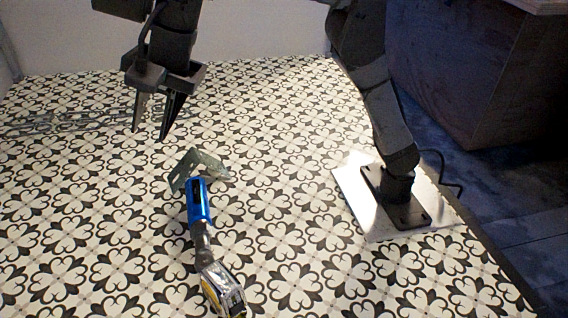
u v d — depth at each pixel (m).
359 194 0.768
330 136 0.937
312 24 1.244
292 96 1.082
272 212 0.733
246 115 0.995
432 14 2.194
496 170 1.977
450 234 0.707
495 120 1.977
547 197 1.829
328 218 0.726
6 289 0.579
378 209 0.737
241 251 0.658
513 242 1.600
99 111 0.972
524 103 1.951
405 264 0.650
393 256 0.663
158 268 0.624
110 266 0.623
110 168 0.812
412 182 0.718
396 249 0.675
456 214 0.747
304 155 0.874
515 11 1.636
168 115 0.520
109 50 1.134
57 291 0.582
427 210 0.740
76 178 0.783
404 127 0.627
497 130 2.035
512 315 0.581
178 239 0.673
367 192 0.773
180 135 0.915
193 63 0.534
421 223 0.700
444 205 0.752
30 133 0.888
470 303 0.596
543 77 1.863
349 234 0.698
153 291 0.591
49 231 0.672
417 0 2.313
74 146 0.865
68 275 0.605
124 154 0.850
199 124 0.954
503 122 2.005
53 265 0.618
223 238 0.679
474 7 1.868
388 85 0.567
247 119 0.981
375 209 0.737
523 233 1.641
